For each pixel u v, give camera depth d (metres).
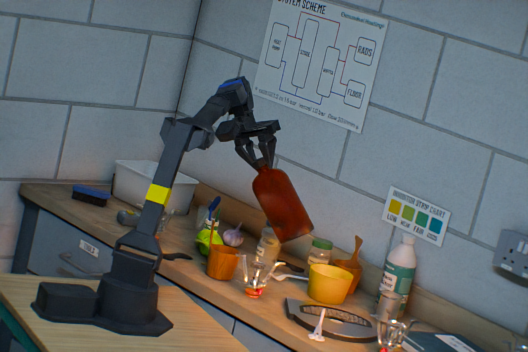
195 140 2.954
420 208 3.397
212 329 3.002
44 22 3.648
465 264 3.298
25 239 3.778
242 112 3.240
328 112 3.625
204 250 3.436
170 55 3.979
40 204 3.683
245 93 3.196
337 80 3.606
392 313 3.242
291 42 3.729
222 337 2.965
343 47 3.594
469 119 3.303
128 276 2.902
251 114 3.272
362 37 3.548
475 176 3.286
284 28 3.749
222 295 3.171
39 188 3.735
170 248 3.455
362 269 3.420
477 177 3.282
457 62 3.333
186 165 4.022
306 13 3.692
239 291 3.230
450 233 3.334
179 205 3.788
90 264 3.535
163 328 2.903
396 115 3.465
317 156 3.652
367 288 3.485
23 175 3.756
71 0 3.685
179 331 2.936
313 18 3.673
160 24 3.919
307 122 3.682
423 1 3.414
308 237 3.636
